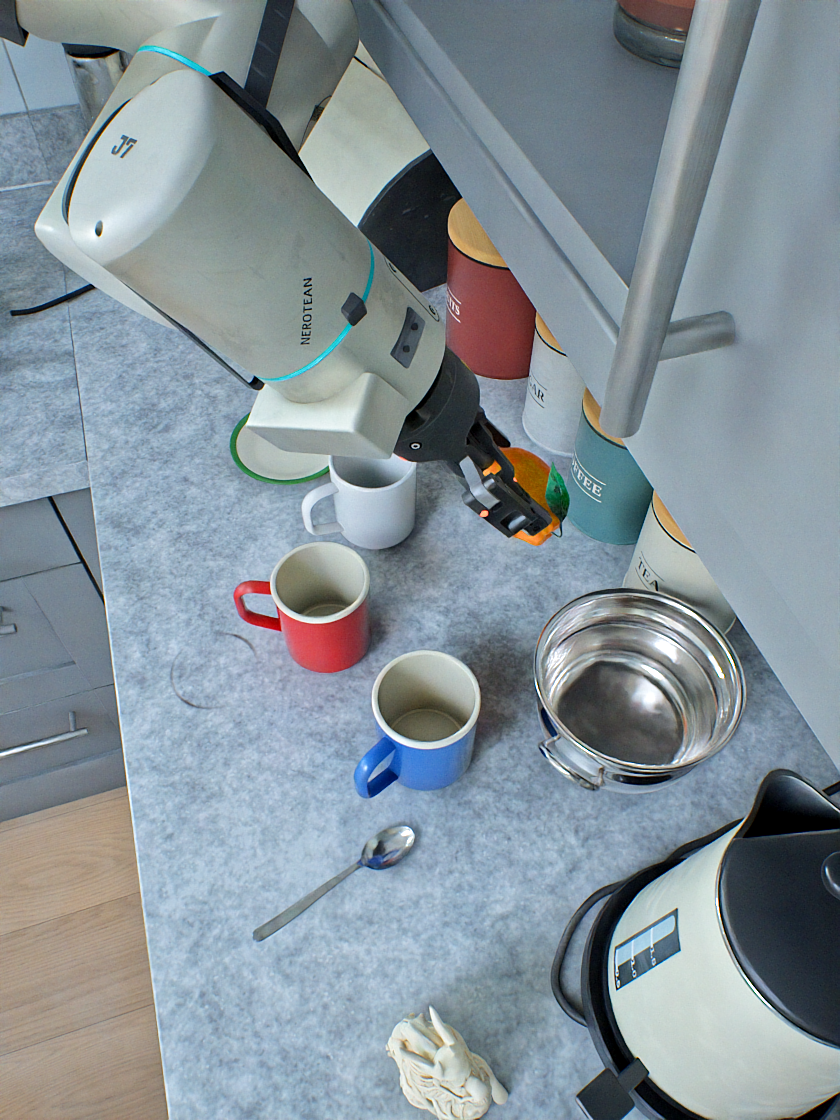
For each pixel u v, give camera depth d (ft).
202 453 3.011
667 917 1.606
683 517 1.029
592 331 1.139
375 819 2.219
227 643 2.539
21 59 3.705
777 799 1.582
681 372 0.842
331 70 1.598
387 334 1.500
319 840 2.185
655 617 2.313
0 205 3.969
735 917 1.379
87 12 1.468
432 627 2.576
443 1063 1.602
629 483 2.529
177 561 2.723
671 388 0.867
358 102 3.392
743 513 0.799
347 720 2.389
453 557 2.737
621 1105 1.716
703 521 0.986
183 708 2.409
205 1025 1.930
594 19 1.532
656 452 1.053
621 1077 1.747
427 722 2.361
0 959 4.772
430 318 1.600
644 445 1.078
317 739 2.354
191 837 2.188
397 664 2.163
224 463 2.982
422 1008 1.953
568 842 2.184
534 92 1.361
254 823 2.211
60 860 5.104
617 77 1.394
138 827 2.204
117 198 1.209
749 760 2.321
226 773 2.293
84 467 3.009
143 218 1.185
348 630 2.310
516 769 2.303
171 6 1.454
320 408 1.547
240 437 2.998
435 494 2.899
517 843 2.182
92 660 4.000
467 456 1.831
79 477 3.037
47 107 3.880
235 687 2.450
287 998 1.964
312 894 2.081
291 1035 1.919
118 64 3.540
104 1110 4.345
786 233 0.650
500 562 2.725
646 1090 1.799
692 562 2.236
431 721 2.363
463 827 2.207
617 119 1.309
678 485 1.021
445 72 1.461
